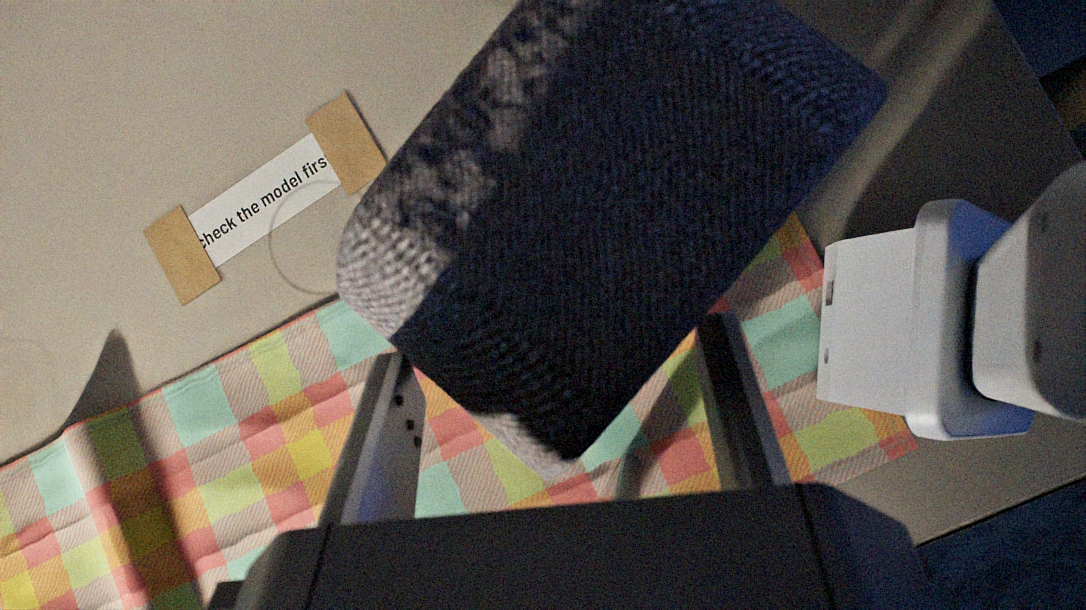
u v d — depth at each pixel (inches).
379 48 13.74
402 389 6.91
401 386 6.89
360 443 6.12
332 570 4.62
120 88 14.58
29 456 14.47
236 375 13.87
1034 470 11.64
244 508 13.69
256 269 13.93
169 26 14.46
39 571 14.33
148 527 13.76
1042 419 11.66
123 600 13.60
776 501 4.42
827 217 12.32
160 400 14.10
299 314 13.75
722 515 4.41
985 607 42.33
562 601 4.19
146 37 14.53
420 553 4.60
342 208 13.71
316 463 13.51
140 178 14.41
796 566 4.09
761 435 5.39
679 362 12.56
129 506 13.74
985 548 42.47
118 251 14.42
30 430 14.55
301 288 13.77
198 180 14.21
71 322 14.52
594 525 4.52
